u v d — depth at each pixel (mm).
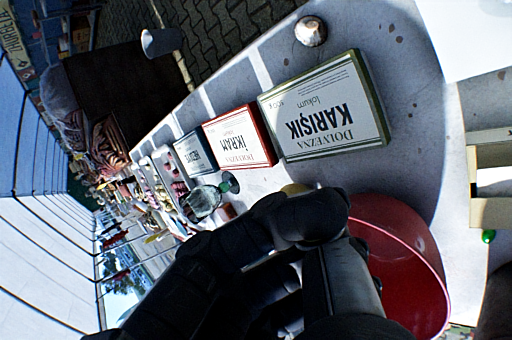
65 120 1575
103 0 2534
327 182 433
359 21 262
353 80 263
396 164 317
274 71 403
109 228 6990
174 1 1568
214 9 1344
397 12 223
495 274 233
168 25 1765
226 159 552
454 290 307
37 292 1889
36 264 2338
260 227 102
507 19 115
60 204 8297
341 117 299
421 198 306
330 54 316
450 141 244
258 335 109
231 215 740
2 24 2246
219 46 1478
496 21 122
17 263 1984
